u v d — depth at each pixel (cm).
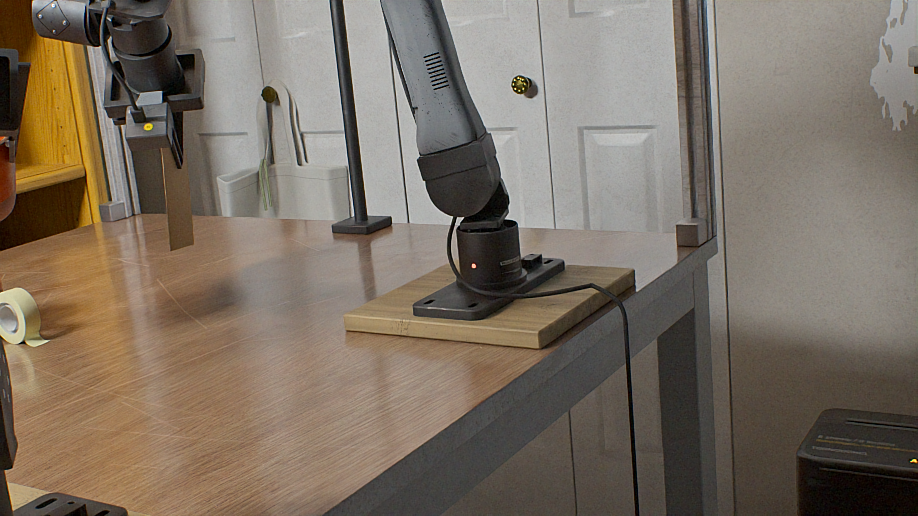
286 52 218.2
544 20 190.5
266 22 218.7
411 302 114.5
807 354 181.2
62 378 106.9
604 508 208.5
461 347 104.9
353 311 113.4
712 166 134.1
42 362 112.4
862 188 170.6
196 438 89.4
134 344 115.4
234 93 226.9
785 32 170.5
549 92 193.3
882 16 163.2
